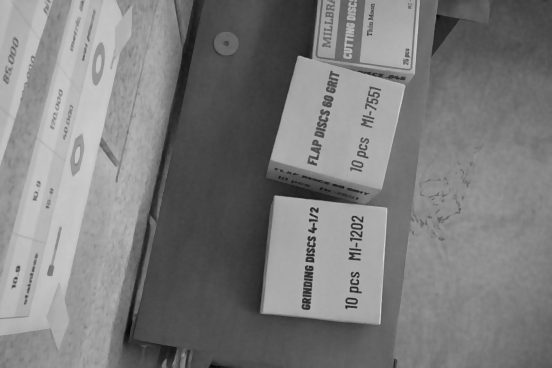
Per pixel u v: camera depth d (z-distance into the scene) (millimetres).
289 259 660
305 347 712
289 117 678
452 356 2323
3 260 305
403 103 780
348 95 688
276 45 784
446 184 2455
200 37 780
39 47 303
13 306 331
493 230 2430
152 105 626
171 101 745
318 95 685
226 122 760
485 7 1617
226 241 731
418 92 784
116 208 545
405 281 2368
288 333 714
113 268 577
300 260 661
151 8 544
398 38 750
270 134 760
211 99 764
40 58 307
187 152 749
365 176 670
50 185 356
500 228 2433
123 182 555
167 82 692
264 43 784
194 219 734
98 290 531
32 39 293
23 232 326
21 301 342
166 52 653
